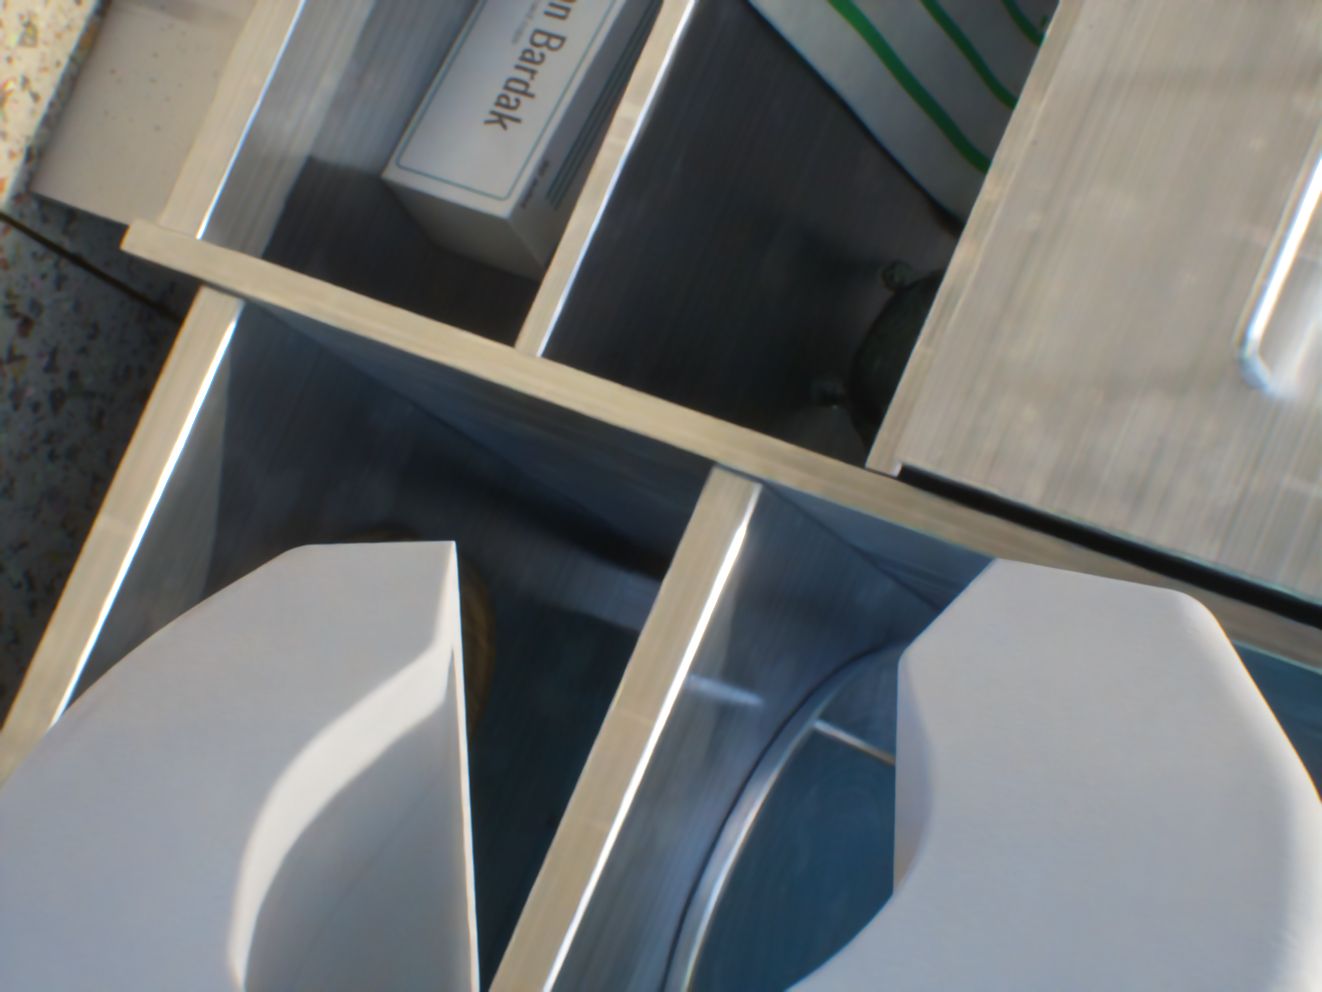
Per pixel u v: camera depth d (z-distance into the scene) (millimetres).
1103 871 192
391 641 225
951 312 1598
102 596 1740
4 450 1950
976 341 1554
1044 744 208
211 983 183
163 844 196
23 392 1948
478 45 1936
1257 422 1491
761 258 1883
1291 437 1484
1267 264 1465
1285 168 1519
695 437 1621
